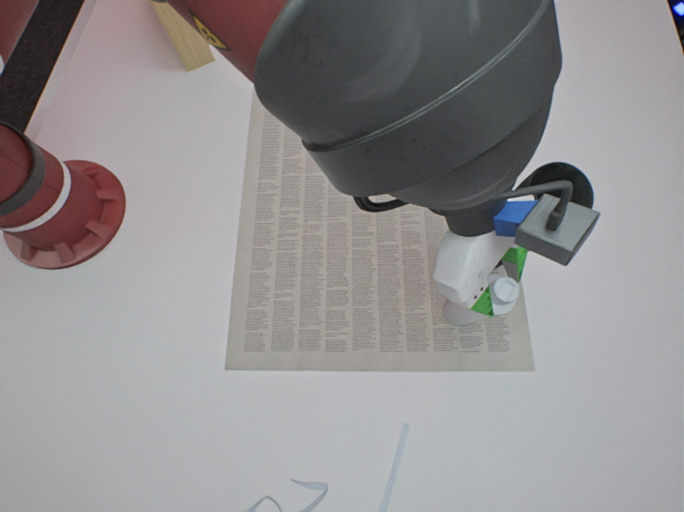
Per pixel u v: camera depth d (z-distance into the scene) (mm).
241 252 564
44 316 535
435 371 506
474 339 520
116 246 570
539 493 458
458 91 87
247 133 635
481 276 314
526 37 85
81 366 512
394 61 81
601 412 487
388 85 86
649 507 451
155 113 650
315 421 487
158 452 477
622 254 559
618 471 465
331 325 528
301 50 80
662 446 473
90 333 527
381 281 548
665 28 708
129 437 483
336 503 457
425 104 90
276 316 533
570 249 233
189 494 461
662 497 454
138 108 654
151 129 639
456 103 89
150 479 467
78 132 638
